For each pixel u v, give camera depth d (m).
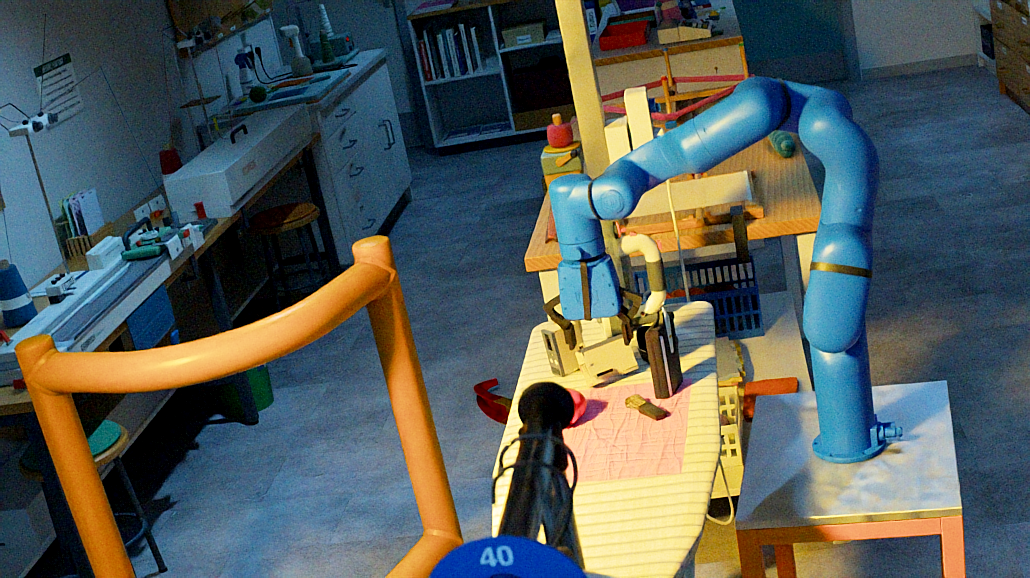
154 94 5.428
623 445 2.055
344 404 4.716
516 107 8.164
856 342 2.123
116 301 3.626
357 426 4.510
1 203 4.112
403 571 2.751
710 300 4.298
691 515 1.816
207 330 5.112
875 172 2.006
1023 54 6.292
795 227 2.936
